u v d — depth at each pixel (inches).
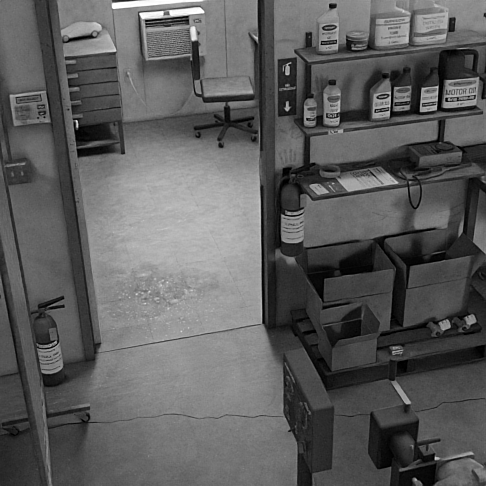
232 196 255.73
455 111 171.66
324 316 177.42
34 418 118.29
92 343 185.64
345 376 179.74
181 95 310.26
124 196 257.70
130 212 248.50
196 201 253.50
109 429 168.42
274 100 169.30
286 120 172.58
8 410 174.18
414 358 185.45
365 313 178.76
